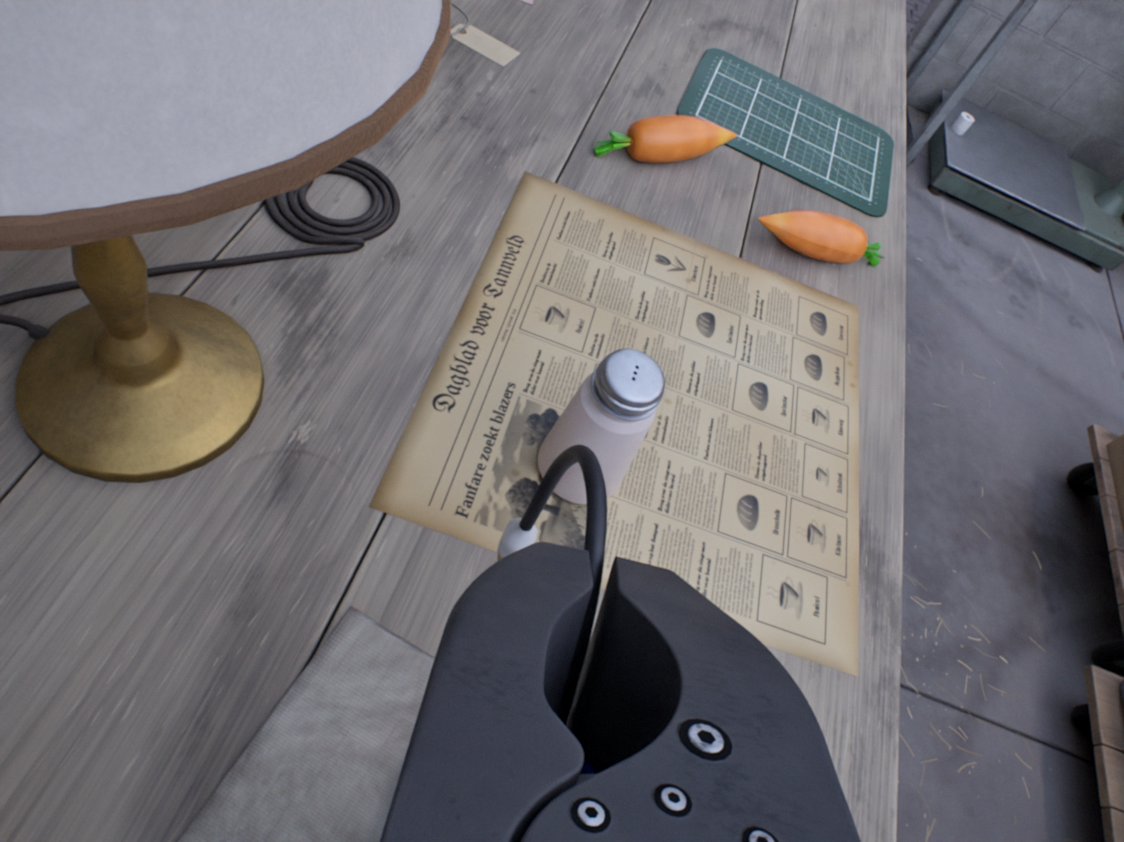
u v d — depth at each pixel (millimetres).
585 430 420
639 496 492
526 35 755
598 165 671
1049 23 2503
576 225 619
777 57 886
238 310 481
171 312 442
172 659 362
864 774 432
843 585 500
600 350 551
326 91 201
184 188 184
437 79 673
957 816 1343
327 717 366
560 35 773
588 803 95
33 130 158
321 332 490
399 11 220
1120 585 1547
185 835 324
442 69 683
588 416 413
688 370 566
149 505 399
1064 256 2565
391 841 84
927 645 1527
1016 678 1546
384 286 526
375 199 562
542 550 170
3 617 350
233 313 479
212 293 482
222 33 171
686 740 111
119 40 158
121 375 394
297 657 379
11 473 387
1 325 429
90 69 158
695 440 531
